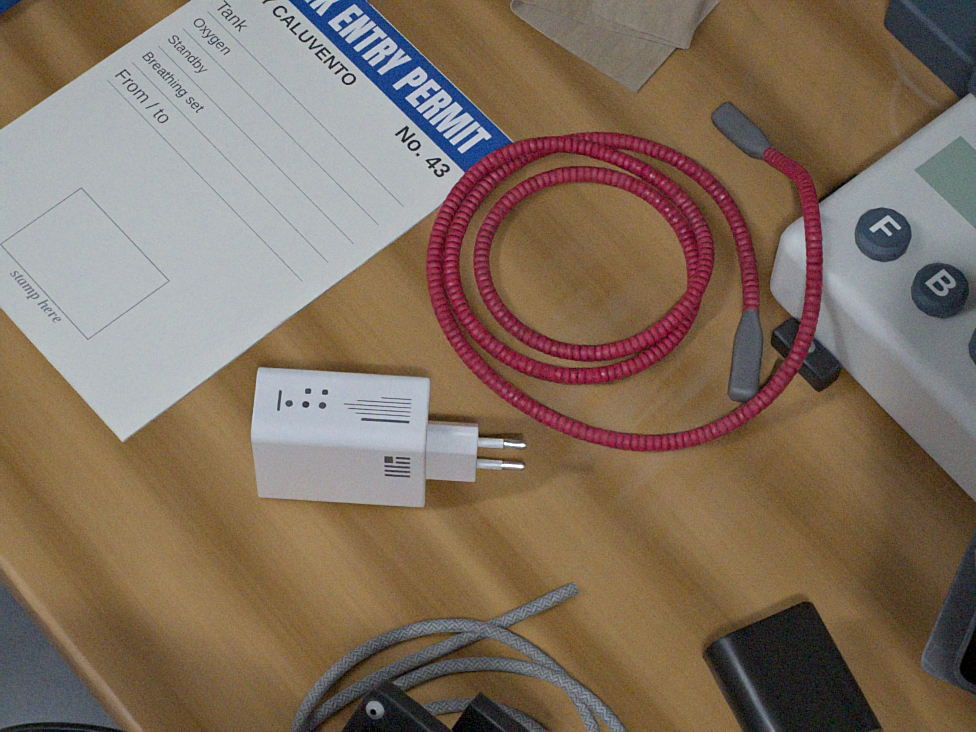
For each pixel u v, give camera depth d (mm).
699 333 1111
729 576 1059
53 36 1173
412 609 1049
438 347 1105
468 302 1115
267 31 1175
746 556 1064
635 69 1170
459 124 1154
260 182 1138
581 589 1055
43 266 1116
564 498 1073
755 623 1016
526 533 1066
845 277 1066
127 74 1162
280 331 1106
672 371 1102
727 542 1066
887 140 1159
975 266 1070
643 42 1177
